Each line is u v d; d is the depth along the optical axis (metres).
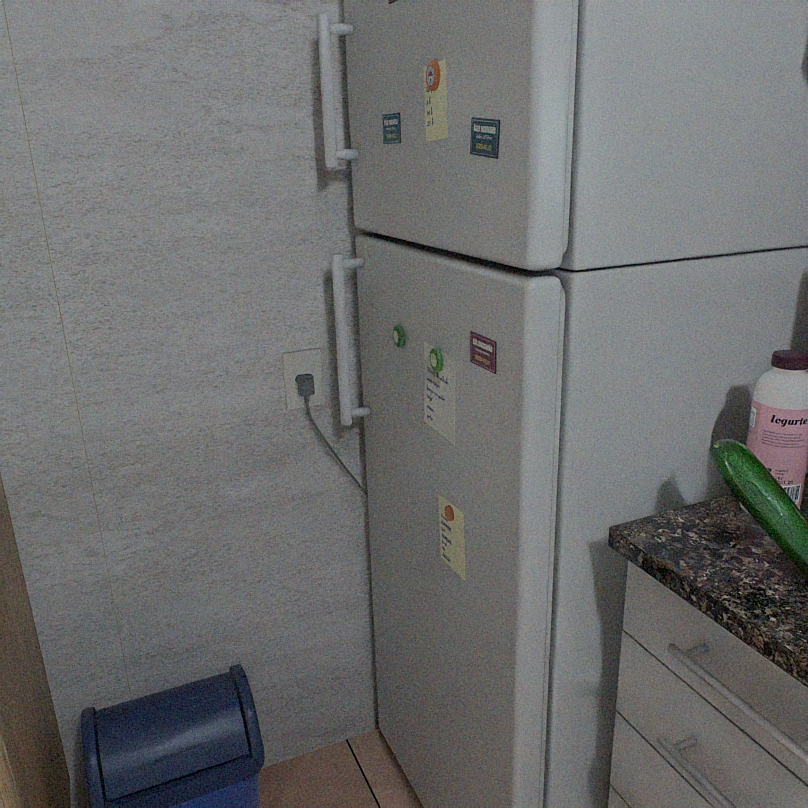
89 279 1.289
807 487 1.084
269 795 1.678
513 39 0.837
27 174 1.205
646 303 0.968
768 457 0.965
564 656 1.102
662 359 1.009
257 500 1.543
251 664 1.655
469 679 1.242
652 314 0.978
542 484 0.986
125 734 1.278
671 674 0.974
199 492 1.486
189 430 1.440
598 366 0.966
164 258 1.329
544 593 1.047
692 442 1.080
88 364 1.329
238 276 1.392
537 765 1.150
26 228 1.227
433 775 1.487
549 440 0.969
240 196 1.352
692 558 0.910
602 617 1.111
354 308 1.506
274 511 1.567
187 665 1.589
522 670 1.076
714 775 0.928
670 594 0.951
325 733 1.798
